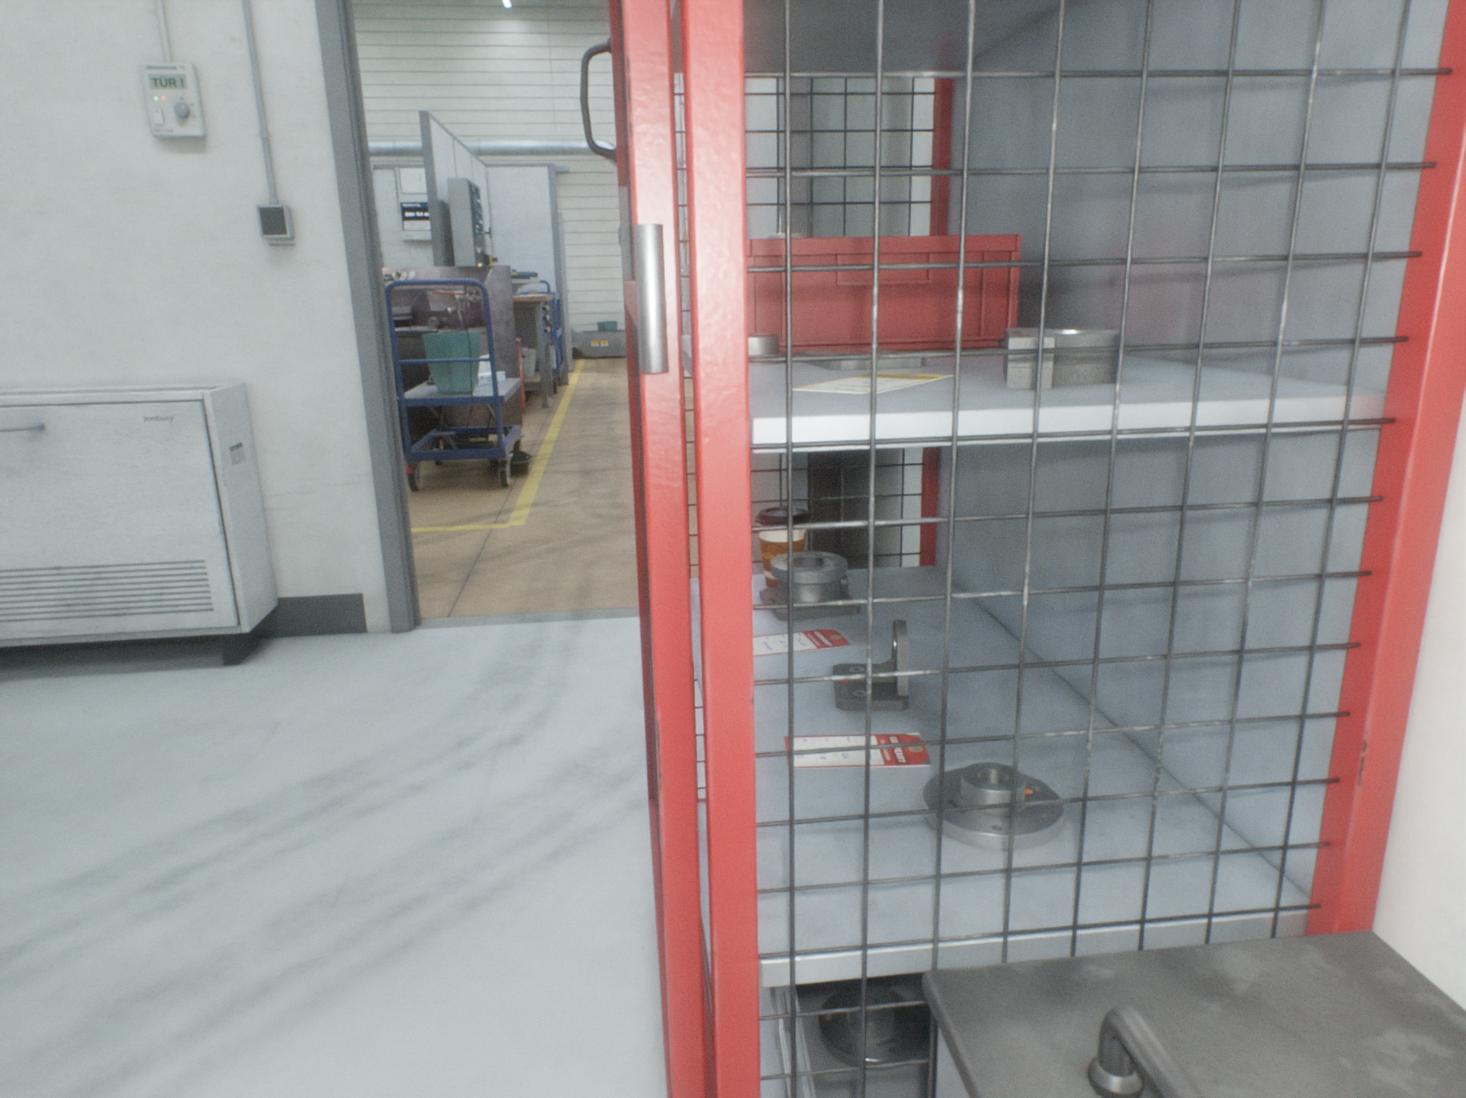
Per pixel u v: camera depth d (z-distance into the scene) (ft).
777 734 3.419
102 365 8.532
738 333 1.806
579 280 42.776
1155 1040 1.621
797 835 2.799
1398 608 2.115
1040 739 3.343
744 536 1.908
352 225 8.409
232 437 8.346
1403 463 2.047
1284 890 2.512
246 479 8.605
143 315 8.466
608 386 30.910
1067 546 3.749
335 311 8.632
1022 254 4.028
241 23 7.993
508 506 14.588
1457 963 2.120
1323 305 2.337
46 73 7.931
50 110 8.000
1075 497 3.662
